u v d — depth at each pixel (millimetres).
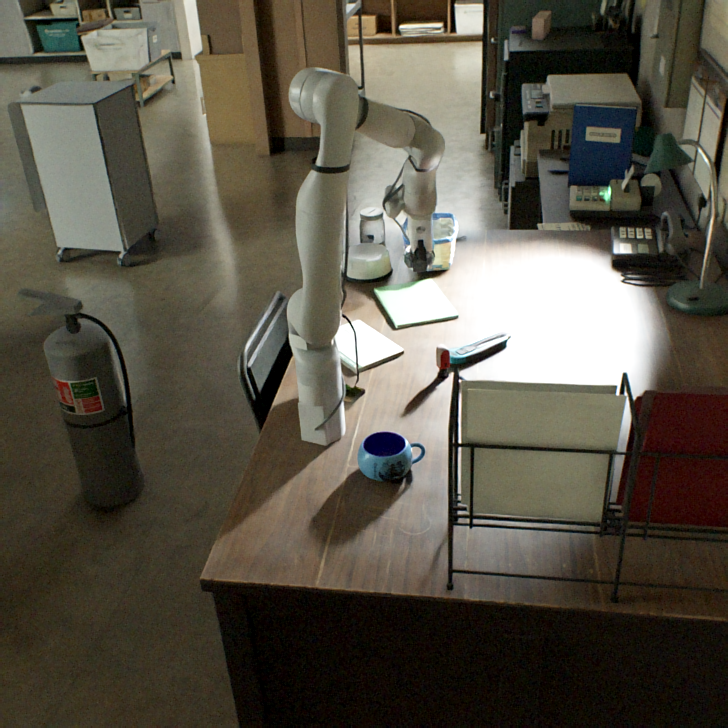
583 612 1367
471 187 5288
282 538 1547
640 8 4123
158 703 2179
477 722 1603
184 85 8151
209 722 2122
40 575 2599
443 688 1567
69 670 2285
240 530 1572
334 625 1524
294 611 1509
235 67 6088
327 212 1519
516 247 2585
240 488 1676
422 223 1846
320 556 1502
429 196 1805
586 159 3026
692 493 1272
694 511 1300
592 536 1505
